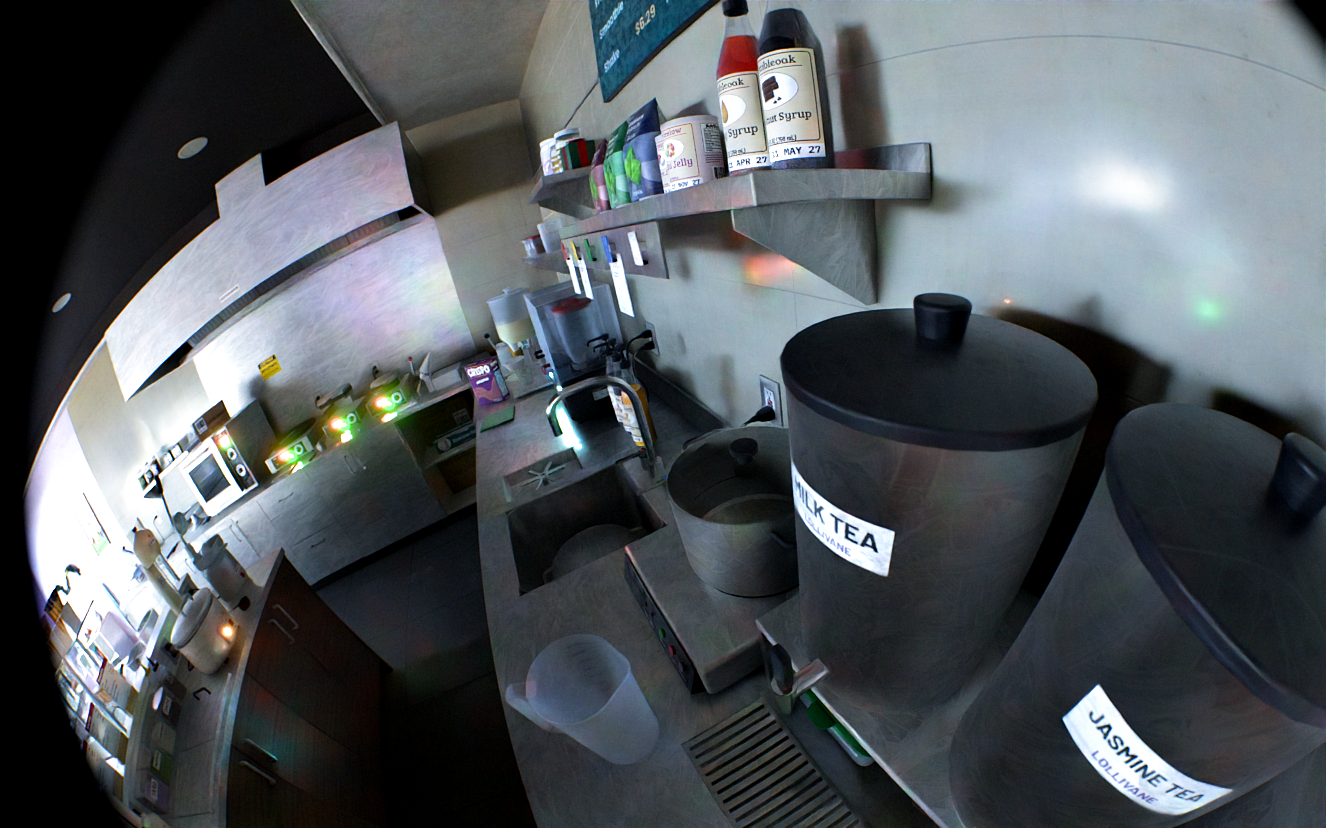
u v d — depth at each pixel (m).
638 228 0.501
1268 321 0.146
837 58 0.367
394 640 1.731
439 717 1.383
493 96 1.797
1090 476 0.360
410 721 1.347
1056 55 0.186
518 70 1.554
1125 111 0.171
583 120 1.155
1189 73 0.099
